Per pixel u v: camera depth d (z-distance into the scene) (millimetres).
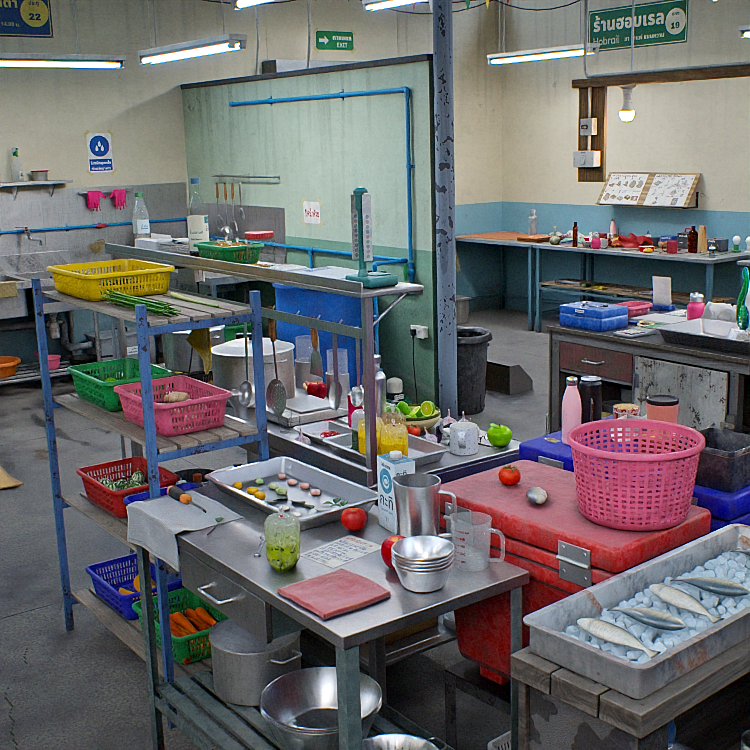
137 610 3605
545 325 10104
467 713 3374
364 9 8667
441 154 6248
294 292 6610
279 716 2854
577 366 4725
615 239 9162
